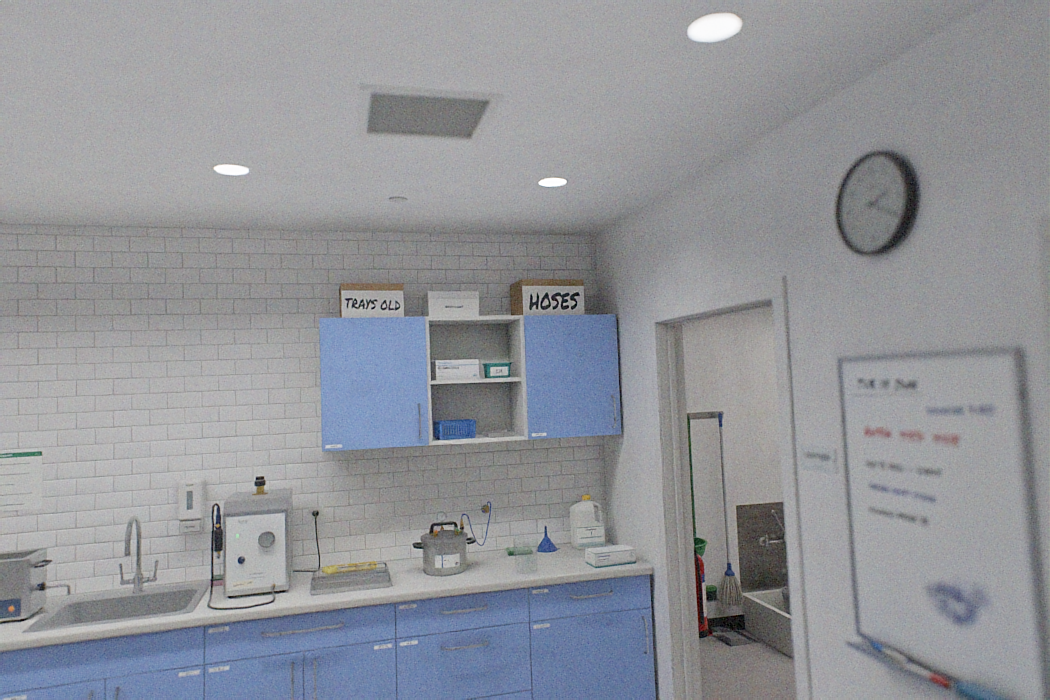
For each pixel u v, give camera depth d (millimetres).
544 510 4012
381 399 3513
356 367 3493
